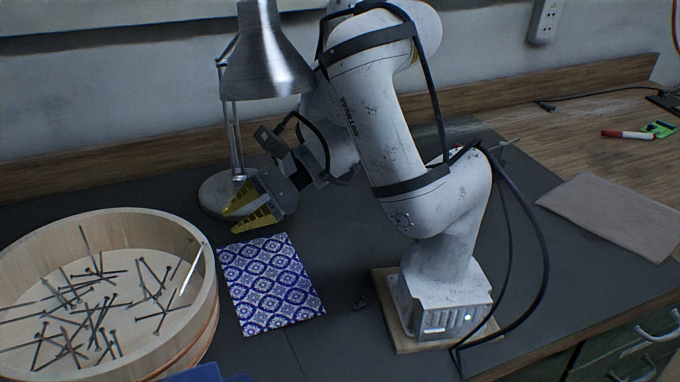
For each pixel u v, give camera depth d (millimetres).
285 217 999
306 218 999
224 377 705
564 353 909
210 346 745
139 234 861
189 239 787
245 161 1159
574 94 1545
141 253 870
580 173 1170
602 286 881
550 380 955
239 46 653
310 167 785
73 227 818
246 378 689
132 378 622
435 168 580
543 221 1024
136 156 1054
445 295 729
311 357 737
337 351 748
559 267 915
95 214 826
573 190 1116
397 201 585
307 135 830
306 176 800
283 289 840
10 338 718
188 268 845
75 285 787
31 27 847
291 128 1179
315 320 793
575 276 898
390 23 571
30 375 584
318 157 787
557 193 1101
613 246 969
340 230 974
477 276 764
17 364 685
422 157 1206
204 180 1091
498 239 972
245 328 772
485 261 920
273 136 731
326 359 736
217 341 753
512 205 1064
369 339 768
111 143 1027
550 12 1313
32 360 691
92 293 792
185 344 670
